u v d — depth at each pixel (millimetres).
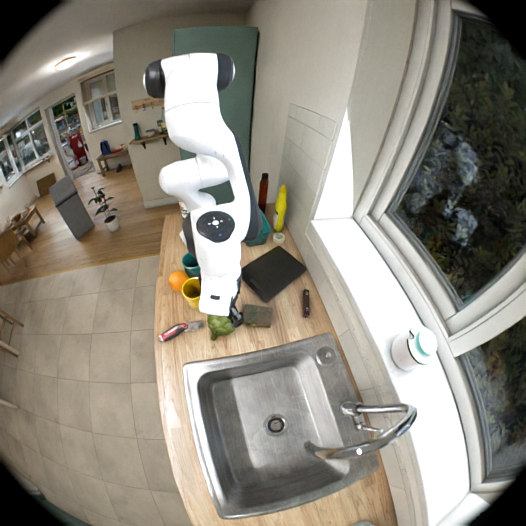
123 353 1240
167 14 623
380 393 405
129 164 3422
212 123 292
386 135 466
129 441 806
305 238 777
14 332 933
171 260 767
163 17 660
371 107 387
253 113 1242
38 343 1016
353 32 229
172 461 322
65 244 1868
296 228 850
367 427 353
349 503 242
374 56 261
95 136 2597
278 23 497
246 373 645
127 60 919
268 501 276
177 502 556
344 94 373
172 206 2460
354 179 588
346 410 430
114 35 598
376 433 391
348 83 343
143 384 1124
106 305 1471
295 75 559
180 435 382
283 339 607
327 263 654
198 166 539
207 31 645
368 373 458
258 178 1404
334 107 430
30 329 1059
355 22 201
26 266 1499
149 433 894
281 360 606
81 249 1848
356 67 294
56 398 783
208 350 561
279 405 601
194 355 545
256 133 1257
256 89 1060
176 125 272
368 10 146
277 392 633
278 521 214
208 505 240
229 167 375
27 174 2129
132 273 1732
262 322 607
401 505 165
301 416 576
